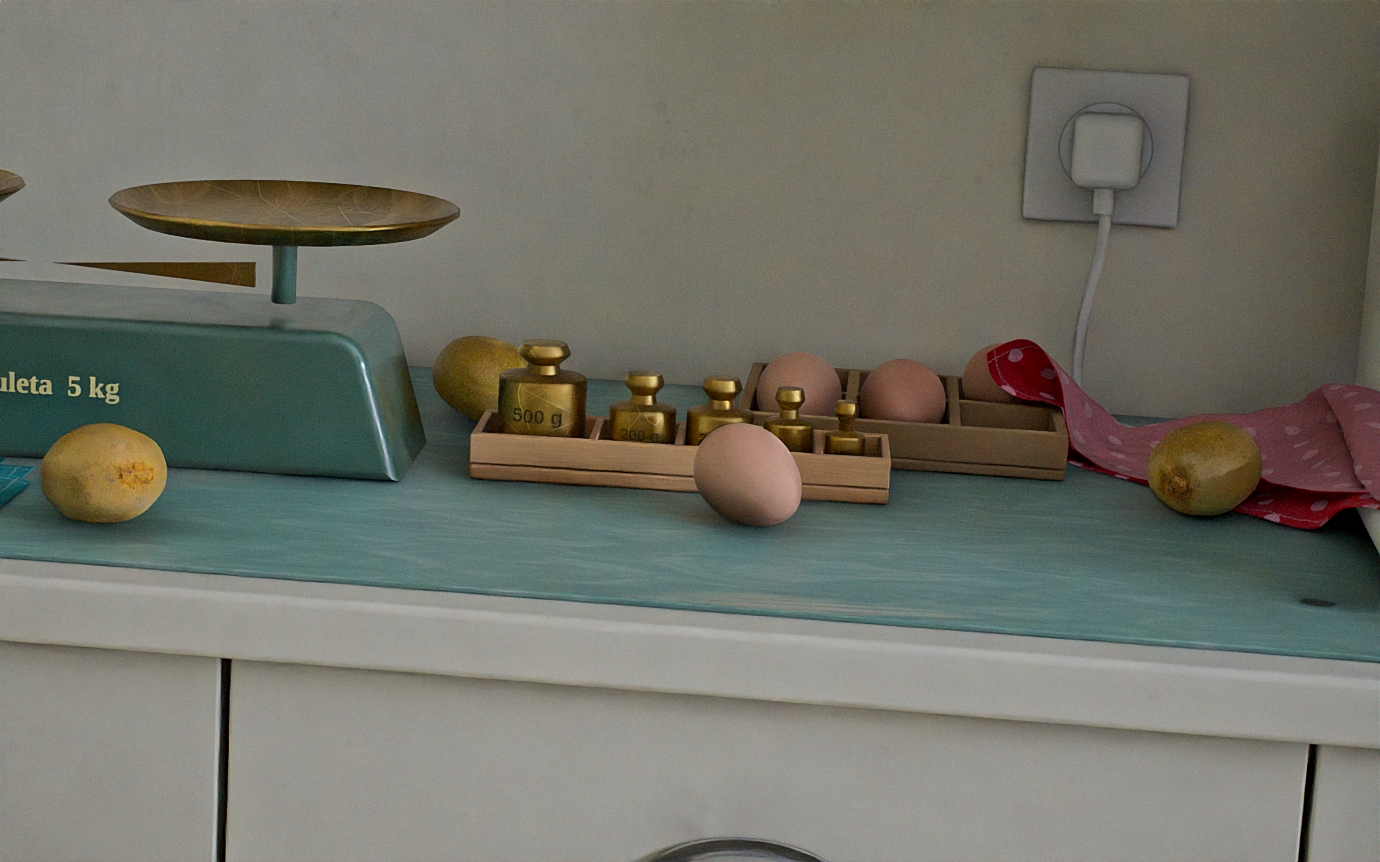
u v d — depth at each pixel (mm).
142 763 1123
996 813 1090
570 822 1109
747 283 1529
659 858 1105
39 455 1279
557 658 1076
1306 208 1491
